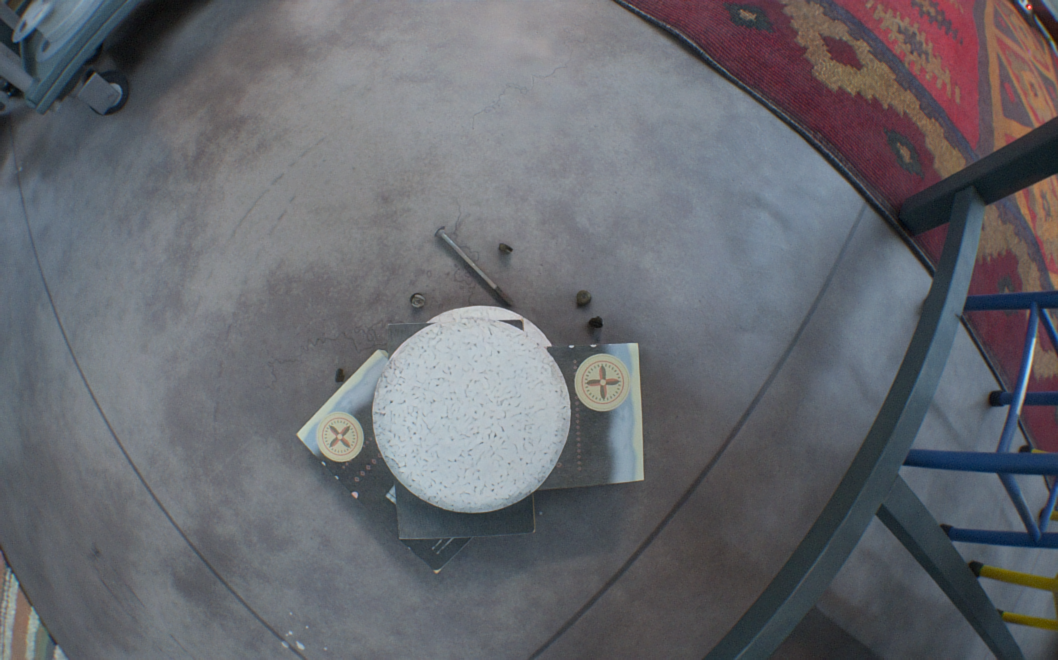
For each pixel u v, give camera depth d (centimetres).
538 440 29.6
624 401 32.3
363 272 39.4
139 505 33.8
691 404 38.9
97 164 40.1
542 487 30.6
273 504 35.3
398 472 28.5
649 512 37.1
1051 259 45.8
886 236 43.3
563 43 44.9
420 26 44.6
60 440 33.7
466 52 44.1
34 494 31.6
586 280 40.3
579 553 36.2
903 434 25.0
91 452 34.1
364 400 35.2
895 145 45.2
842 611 35.5
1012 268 44.3
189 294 38.1
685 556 36.4
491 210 41.0
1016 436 40.1
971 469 24.6
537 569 35.7
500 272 40.0
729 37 45.5
